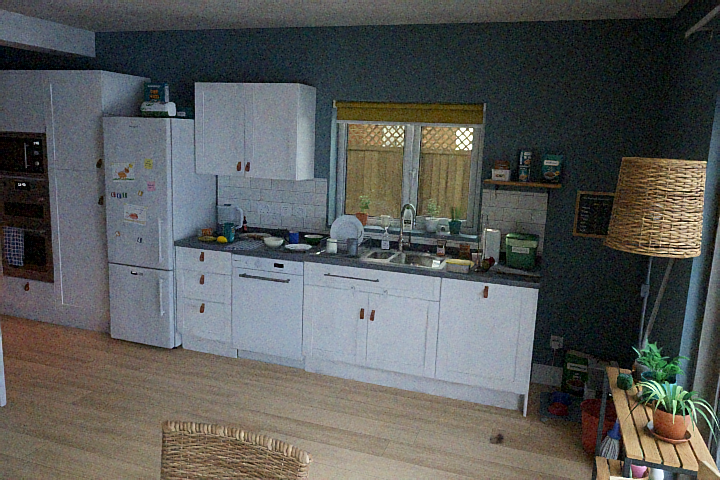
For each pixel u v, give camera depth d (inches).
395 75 166.05
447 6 139.05
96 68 200.48
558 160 151.93
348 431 134.01
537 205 158.26
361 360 157.69
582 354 159.58
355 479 115.36
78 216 184.52
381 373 159.15
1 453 119.39
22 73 182.61
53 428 130.03
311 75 174.57
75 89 177.07
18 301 198.88
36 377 155.78
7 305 204.61
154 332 176.67
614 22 145.46
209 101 173.29
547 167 152.88
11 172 190.68
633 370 102.35
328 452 124.79
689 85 116.14
